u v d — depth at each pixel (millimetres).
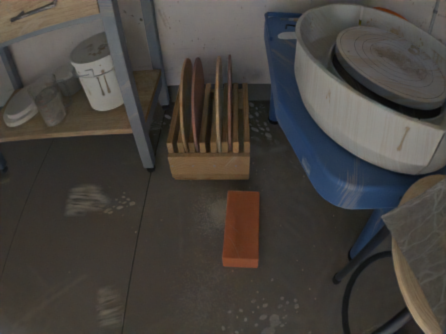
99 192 1037
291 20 937
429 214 386
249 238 848
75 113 1009
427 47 668
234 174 1000
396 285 773
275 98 726
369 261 622
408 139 444
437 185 416
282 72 743
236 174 1000
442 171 526
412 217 387
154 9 1002
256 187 1026
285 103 665
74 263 863
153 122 1256
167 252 888
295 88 699
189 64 964
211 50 1148
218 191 1022
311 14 677
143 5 955
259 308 774
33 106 1029
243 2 999
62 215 977
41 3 603
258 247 830
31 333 703
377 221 673
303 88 593
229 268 851
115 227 946
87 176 1086
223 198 1004
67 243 908
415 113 528
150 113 1041
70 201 1015
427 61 580
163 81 1194
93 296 798
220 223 945
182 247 898
